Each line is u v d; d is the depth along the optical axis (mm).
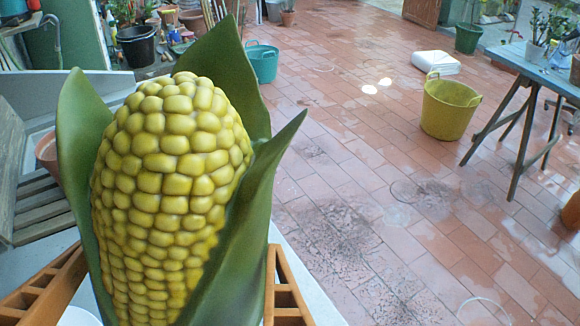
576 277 1341
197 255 73
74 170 72
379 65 3122
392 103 2560
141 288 74
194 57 91
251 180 72
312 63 3108
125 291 76
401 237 1574
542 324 1180
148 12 2676
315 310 398
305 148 2098
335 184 1853
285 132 79
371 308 1295
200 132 67
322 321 386
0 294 377
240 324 99
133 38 1959
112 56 2290
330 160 2011
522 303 1268
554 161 2050
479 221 1646
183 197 68
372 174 1921
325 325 382
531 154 2105
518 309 1248
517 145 2182
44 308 73
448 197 1782
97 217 72
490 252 1492
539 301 1266
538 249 1489
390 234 1589
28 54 1387
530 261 1437
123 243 70
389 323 1242
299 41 3570
